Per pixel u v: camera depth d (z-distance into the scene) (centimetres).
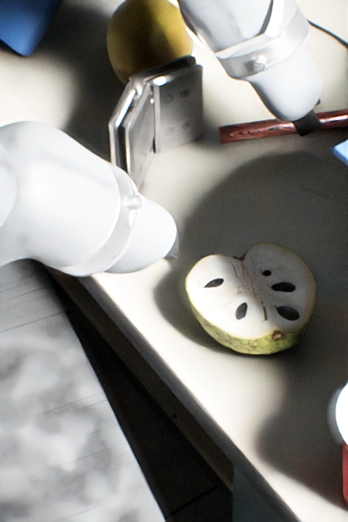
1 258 86.0
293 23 105.6
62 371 120.1
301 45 106.5
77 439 115.9
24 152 81.7
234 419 107.4
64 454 115.0
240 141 125.5
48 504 112.1
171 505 205.4
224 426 107.1
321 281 115.6
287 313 107.6
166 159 124.2
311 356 111.0
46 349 121.5
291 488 103.6
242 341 106.5
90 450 115.2
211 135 126.0
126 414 215.2
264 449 105.8
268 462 105.1
